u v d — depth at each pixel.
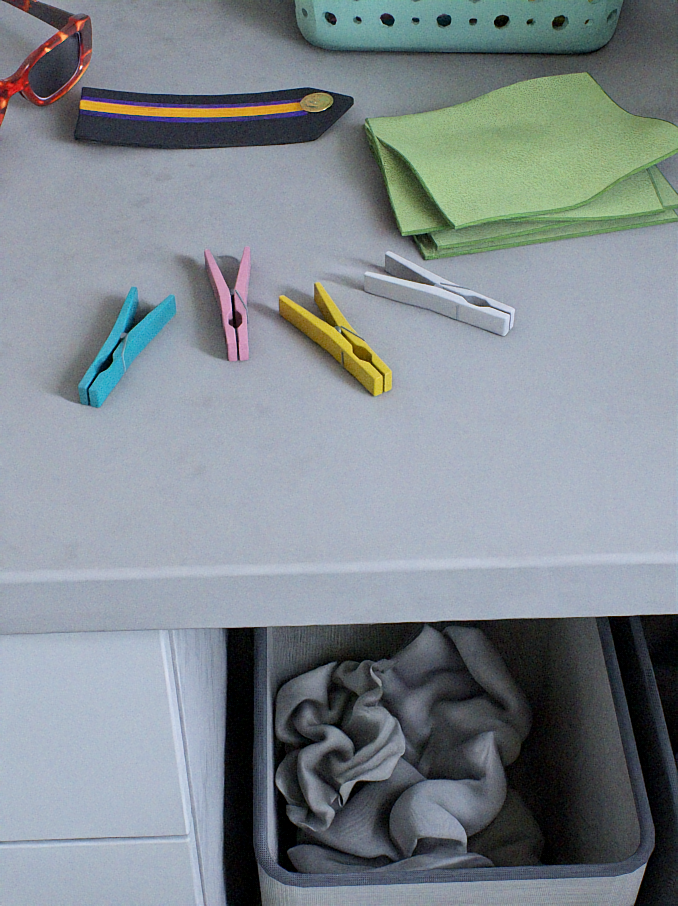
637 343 0.686
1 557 0.591
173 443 0.638
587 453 0.633
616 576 0.597
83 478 0.623
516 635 1.331
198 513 0.608
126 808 0.727
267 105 0.833
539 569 0.592
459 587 0.598
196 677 0.792
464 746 1.145
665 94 0.847
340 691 1.202
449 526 0.603
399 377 0.669
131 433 0.643
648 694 1.043
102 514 0.608
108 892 0.782
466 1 0.849
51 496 0.615
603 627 1.085
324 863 1.155
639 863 0.947
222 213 0.763
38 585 0.587
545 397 0.659
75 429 0.645
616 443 0.638
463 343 0.687
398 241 0.745
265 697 1.042
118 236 0.748
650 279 0.722
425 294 0.699
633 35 0.897
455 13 0.855
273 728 1.203
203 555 0.591
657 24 0.907
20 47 0.888
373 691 1.147
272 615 0.605
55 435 0.642
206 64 0.873
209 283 0.720
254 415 0.651
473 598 0.603
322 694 1.178
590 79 0.826
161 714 0.674
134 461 0.630
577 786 1.188
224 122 0.822
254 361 0.678
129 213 0.763
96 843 0.749
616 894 0.964
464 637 1.205
